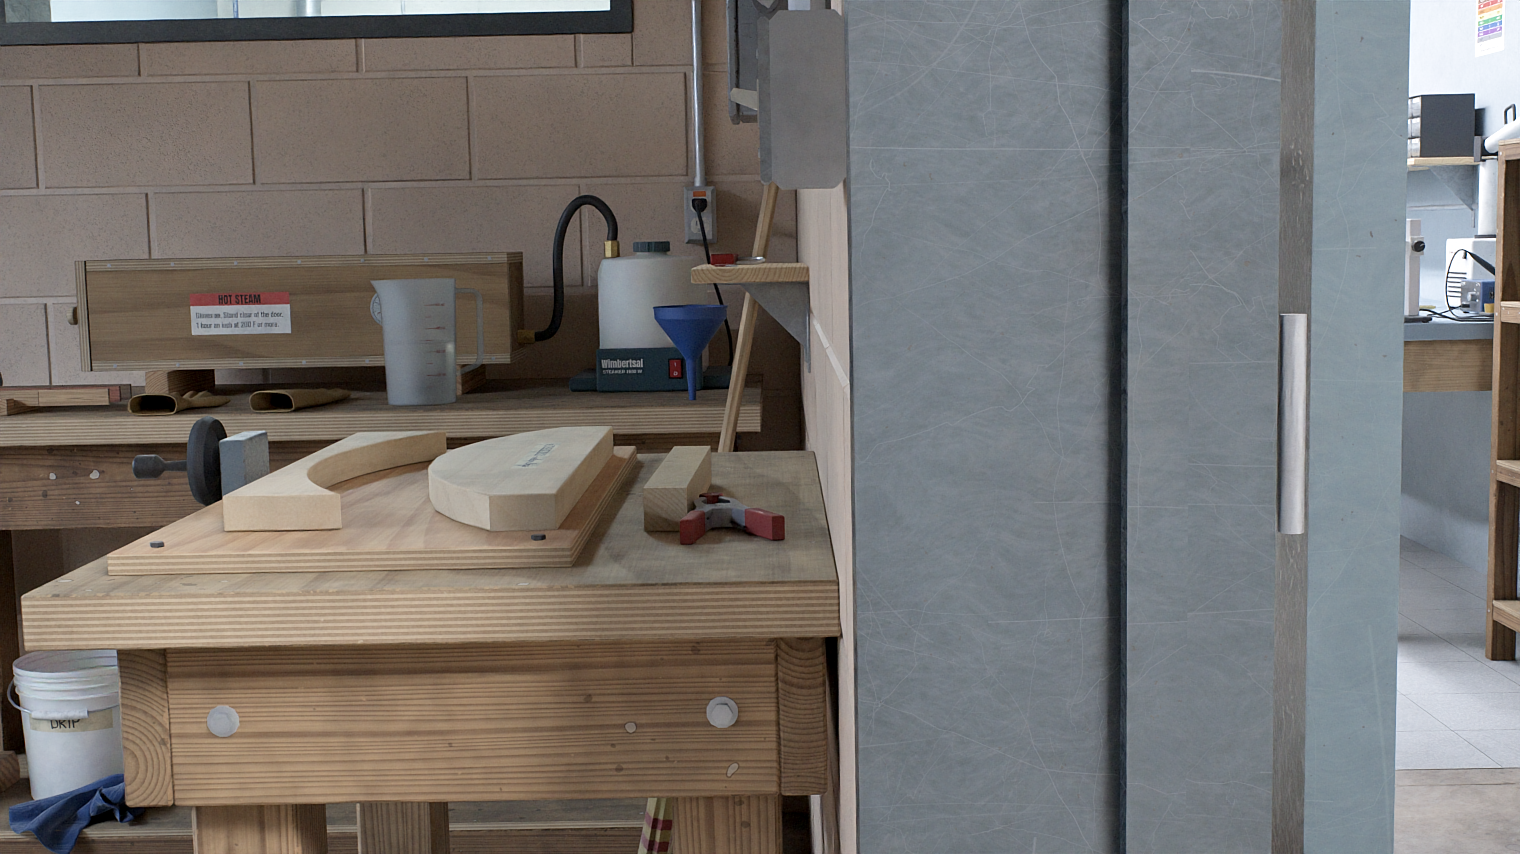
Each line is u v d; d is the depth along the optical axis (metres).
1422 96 5.458
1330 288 0.869
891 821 0.898
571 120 3.253
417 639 1.321
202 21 3.230
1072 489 0.879
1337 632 0.886
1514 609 4.333
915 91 0.858
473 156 3.265
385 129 3.256
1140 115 0.843
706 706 1.377
